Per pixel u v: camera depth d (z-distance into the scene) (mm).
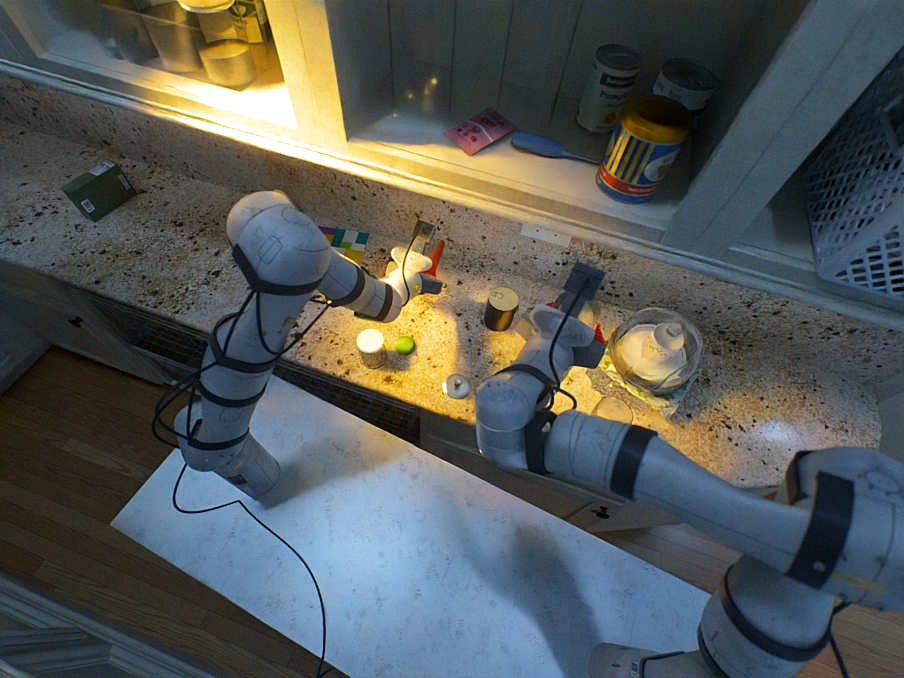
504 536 956
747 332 1128
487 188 684
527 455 472
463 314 1162
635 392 1037
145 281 1152
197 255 1211
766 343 1136
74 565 1582
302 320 1119
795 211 682
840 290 623
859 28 403
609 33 718
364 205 1219
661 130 566
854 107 689
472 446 1186
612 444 420
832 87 444
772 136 496
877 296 612
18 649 1034
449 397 1030
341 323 1122
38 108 1352
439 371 1065
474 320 1154
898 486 331
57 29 814
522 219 692
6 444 1793
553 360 576
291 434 1046
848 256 564
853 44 413
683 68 665
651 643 868
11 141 1415
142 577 1576
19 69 812
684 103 652
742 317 1093
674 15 672
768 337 1118
